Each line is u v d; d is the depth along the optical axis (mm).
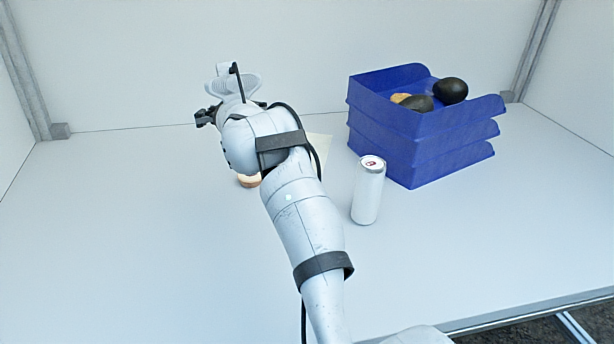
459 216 866
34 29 942
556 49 1252
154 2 974
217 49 1076
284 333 613
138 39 1012
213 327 617
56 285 671
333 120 1233
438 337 316
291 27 1093
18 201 850
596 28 1119
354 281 704
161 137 1102
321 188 426
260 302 659
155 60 1051
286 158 485
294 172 425
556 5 1220
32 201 852
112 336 597
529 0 1231
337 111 1282
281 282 696
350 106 998
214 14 1024
